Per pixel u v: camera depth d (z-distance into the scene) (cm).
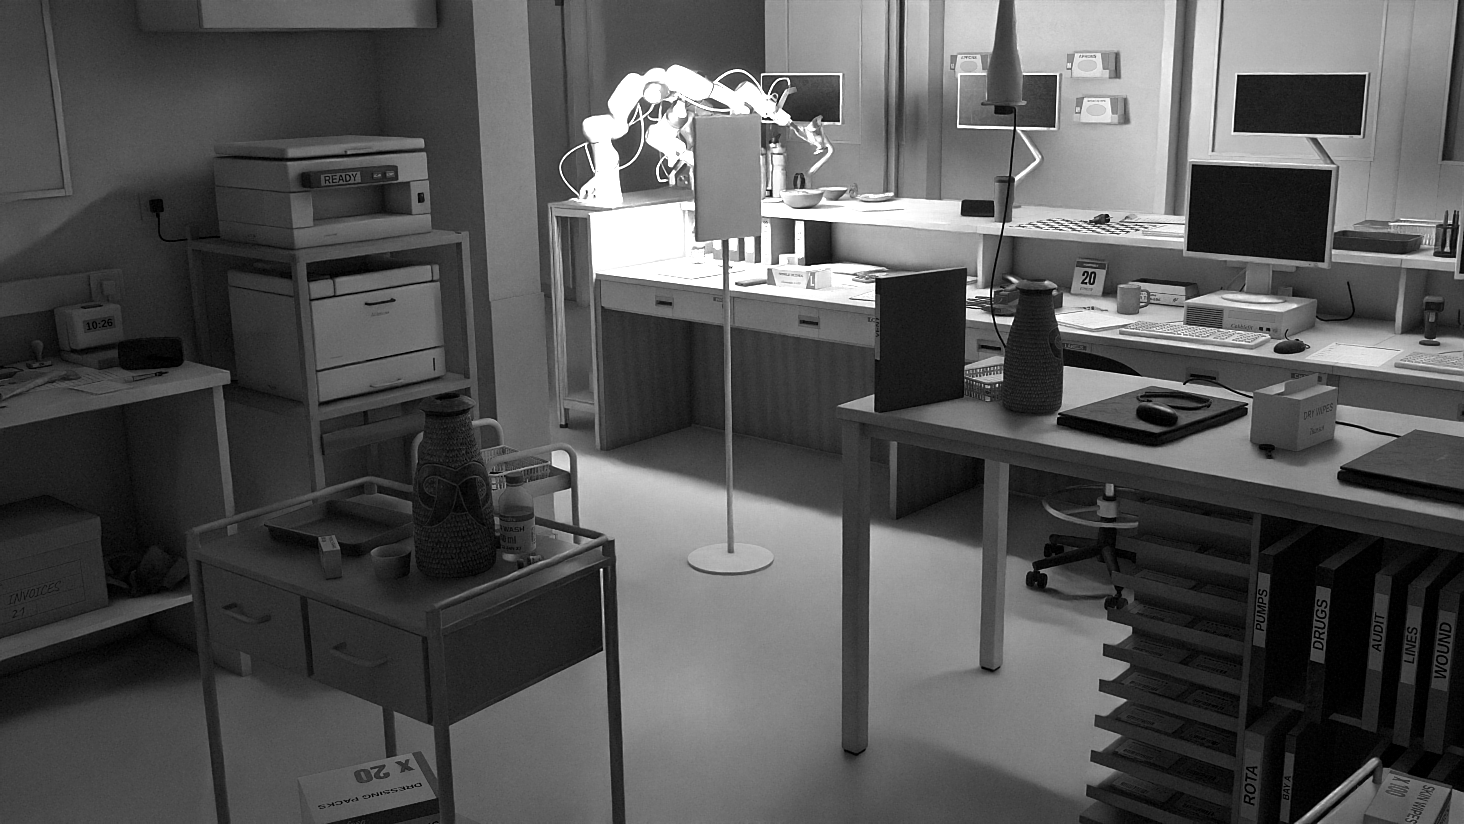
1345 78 513.5
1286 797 290.7
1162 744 316.9
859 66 816.3
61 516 390.5
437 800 270.3
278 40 453.8
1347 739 316.1
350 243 419.7
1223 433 313.3
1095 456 300.1
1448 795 146.6
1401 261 458.1
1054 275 569.0
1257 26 678.0
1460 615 260.2
